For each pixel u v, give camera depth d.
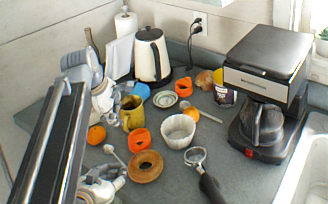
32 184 0.372
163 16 1.430
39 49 1.168
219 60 1.296
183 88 1.234
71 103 0.531
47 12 1.171
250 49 0.881
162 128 0.958
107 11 1.429
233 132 0.949
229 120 1.056
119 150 0.943
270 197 0.789
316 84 1.083
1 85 1.069
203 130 1.015
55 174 0.417
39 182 0.406
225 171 0.865
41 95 1.208
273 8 1.084
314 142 0.977
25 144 1.185
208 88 1.200
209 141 0.969
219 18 1.253
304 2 1.109
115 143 0.969
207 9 1.271
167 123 0.994
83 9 1.311
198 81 1.213
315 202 0.969
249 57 0.839
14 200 0.386
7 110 1.102
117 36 1.371
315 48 1.043
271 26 1.026
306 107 1.112
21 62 1.116
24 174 0.418
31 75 1.158
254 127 0.829
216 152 0.928
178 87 1.211
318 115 1.068
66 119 0.500
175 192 0.807
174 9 1.377
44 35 1.176
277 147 0.891
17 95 1.124
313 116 1.064
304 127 1.014
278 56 0.841
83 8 1.311
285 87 0.769
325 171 1.014
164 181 0.838
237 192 0.804
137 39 1.200
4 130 1.105
